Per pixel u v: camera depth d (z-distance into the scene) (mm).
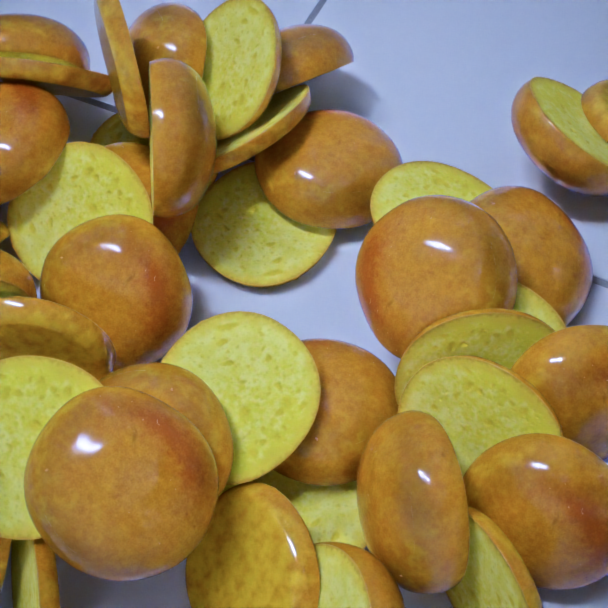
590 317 777
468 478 656
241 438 673
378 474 631
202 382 665
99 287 731
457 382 669
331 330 785
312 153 791
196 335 703
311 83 894
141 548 594
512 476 631
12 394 640
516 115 784
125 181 767
